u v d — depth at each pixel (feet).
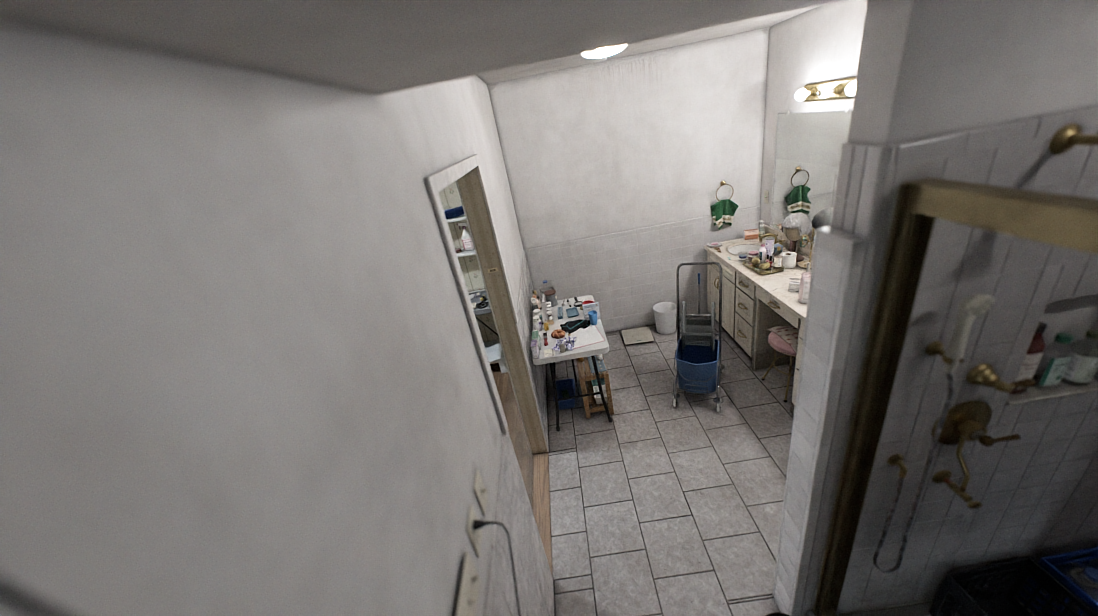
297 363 1.604
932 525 4.716
